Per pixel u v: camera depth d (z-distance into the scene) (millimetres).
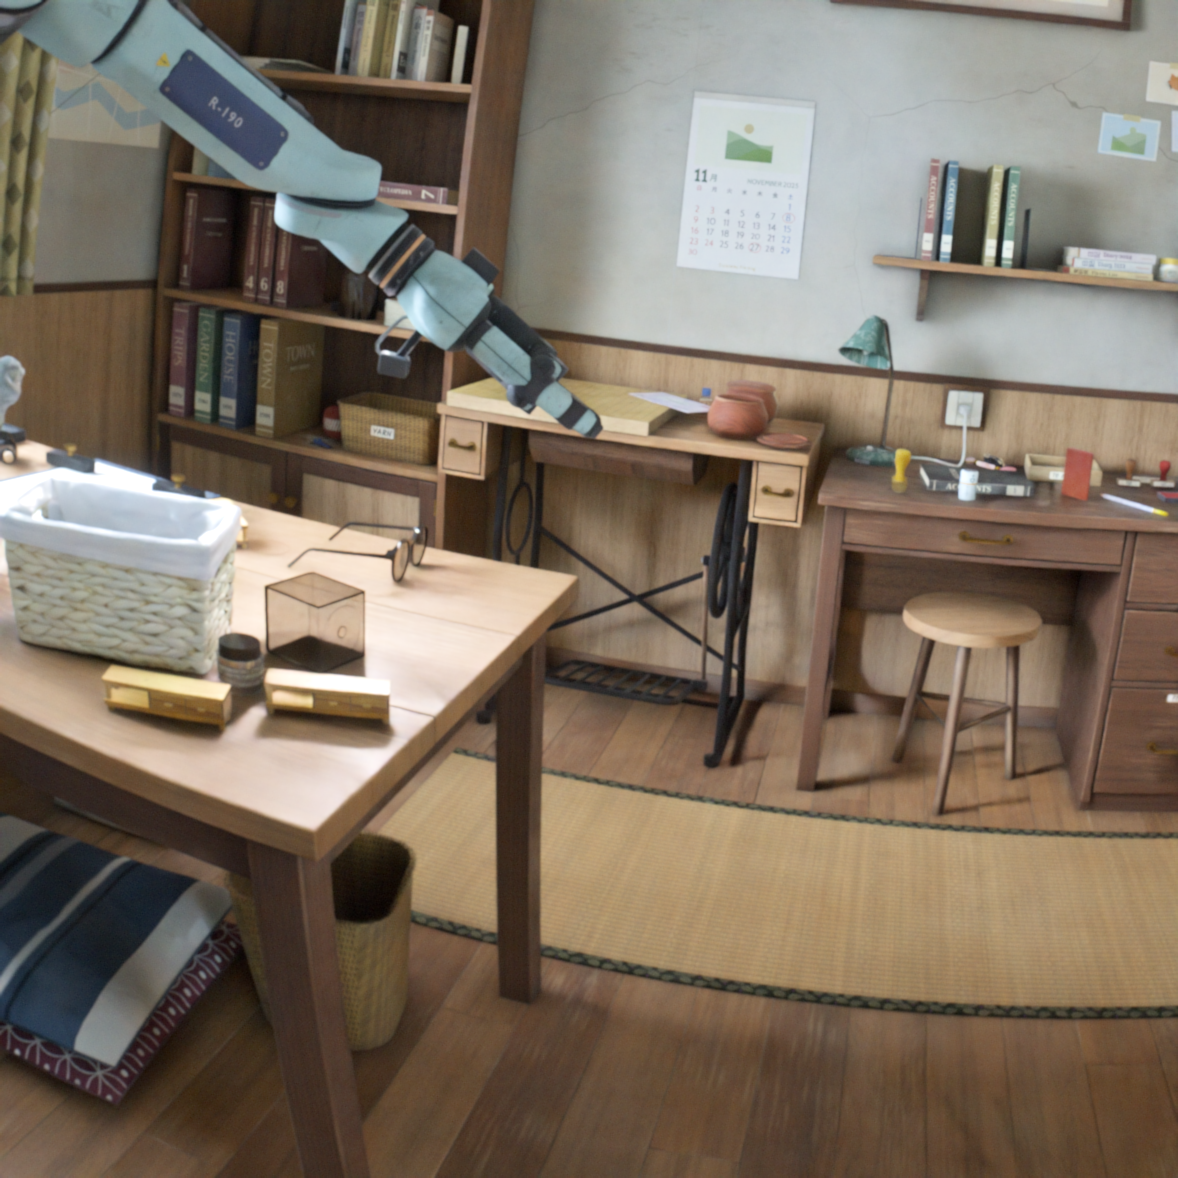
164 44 724
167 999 1043
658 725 2447
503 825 1338
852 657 2660
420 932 1450
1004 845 1983
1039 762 2402
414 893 1556
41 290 2102
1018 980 1502
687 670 2685
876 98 2741
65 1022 866
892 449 2594
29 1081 814
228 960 1197
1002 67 2725
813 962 1535
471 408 2310
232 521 988
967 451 2673
